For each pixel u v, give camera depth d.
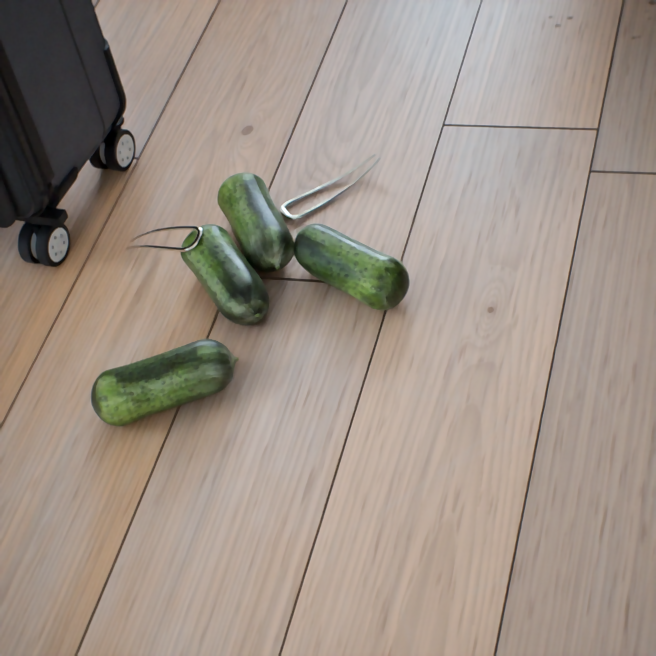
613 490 1.258
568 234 1.492
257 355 1.444
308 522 1.289
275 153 1.667
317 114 1.705
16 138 1.458
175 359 1.383
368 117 1.685
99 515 1.334
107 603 1.263
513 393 1.354
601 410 1.323
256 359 1.441
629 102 1.625
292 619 1.220
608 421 1.312
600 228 1.490
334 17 1.842
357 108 1.700
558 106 1.641
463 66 1.724
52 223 1.546
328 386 1.399
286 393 1.402
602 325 1.396
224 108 1.744
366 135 1.662
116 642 1.233
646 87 1.639
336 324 1.456
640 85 1.643
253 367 1.433
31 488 1.371
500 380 1.368
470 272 1.477
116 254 1.588
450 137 1.634
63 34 1.500
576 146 1.587
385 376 1.396
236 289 1.444
